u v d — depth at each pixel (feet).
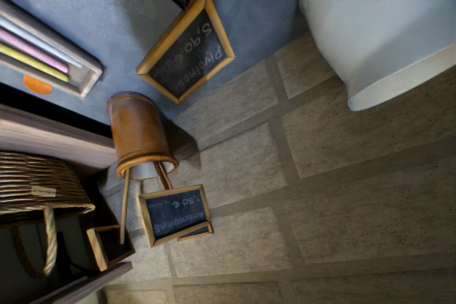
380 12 0.457
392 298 0.834
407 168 0.787
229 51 0.799
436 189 0.751
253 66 1.048
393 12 0.442
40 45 0.548
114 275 1.294
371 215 0.852
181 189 0.755
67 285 1.091
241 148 1.113
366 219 0.862
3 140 0.863
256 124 1.073
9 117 0.769
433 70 0.552
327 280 0.947
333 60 0.624
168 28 0.645
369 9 0.470
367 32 0.491
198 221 0.810
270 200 1.063
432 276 0.769
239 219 1.155
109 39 0.630
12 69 0.633
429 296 0.778
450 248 0.744
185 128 1.291
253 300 1.140
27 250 1.362
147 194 0.645
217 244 1.239
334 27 0.555
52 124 0.932
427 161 0.762
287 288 1.051
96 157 1.334
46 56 0.589
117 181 1.671
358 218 0.876
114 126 0.878
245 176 1.115
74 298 1.024
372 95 0.675
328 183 0.927
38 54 0.572
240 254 1.167
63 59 0.633
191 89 0.974
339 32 0.549
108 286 1.845
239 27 0.731
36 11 0.502
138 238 1.582
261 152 1.060
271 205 1.061
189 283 1.373
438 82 0.728
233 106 1.119
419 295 0.792
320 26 0.599
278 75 1.002
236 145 1.126
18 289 1.257
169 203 0.716
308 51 0.928
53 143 1.005
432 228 0.763
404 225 0.803
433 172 0.751
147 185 1.490
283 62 0.984
